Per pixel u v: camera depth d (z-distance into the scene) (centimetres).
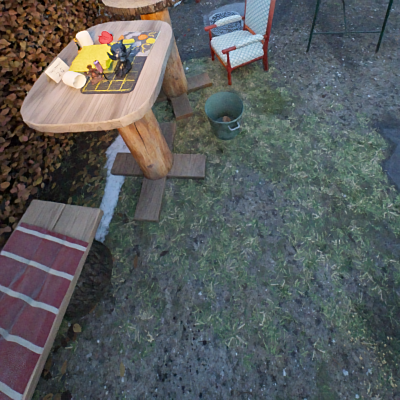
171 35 110.7
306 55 231.8
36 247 97.8
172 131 180.0
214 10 328.5
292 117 180.5
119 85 88.2
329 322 101.0
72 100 86.0
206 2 351.0
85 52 103.7
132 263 125.8
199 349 100.3
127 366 99.4
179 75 197.0
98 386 96.5
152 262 124.9
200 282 116.3
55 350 105.4
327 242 121.3
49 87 93.5
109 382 96.9
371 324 99.0
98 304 115.3
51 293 85.9
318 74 210.5
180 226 135.7
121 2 138.5
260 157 160.1
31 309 81.9
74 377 99.2
